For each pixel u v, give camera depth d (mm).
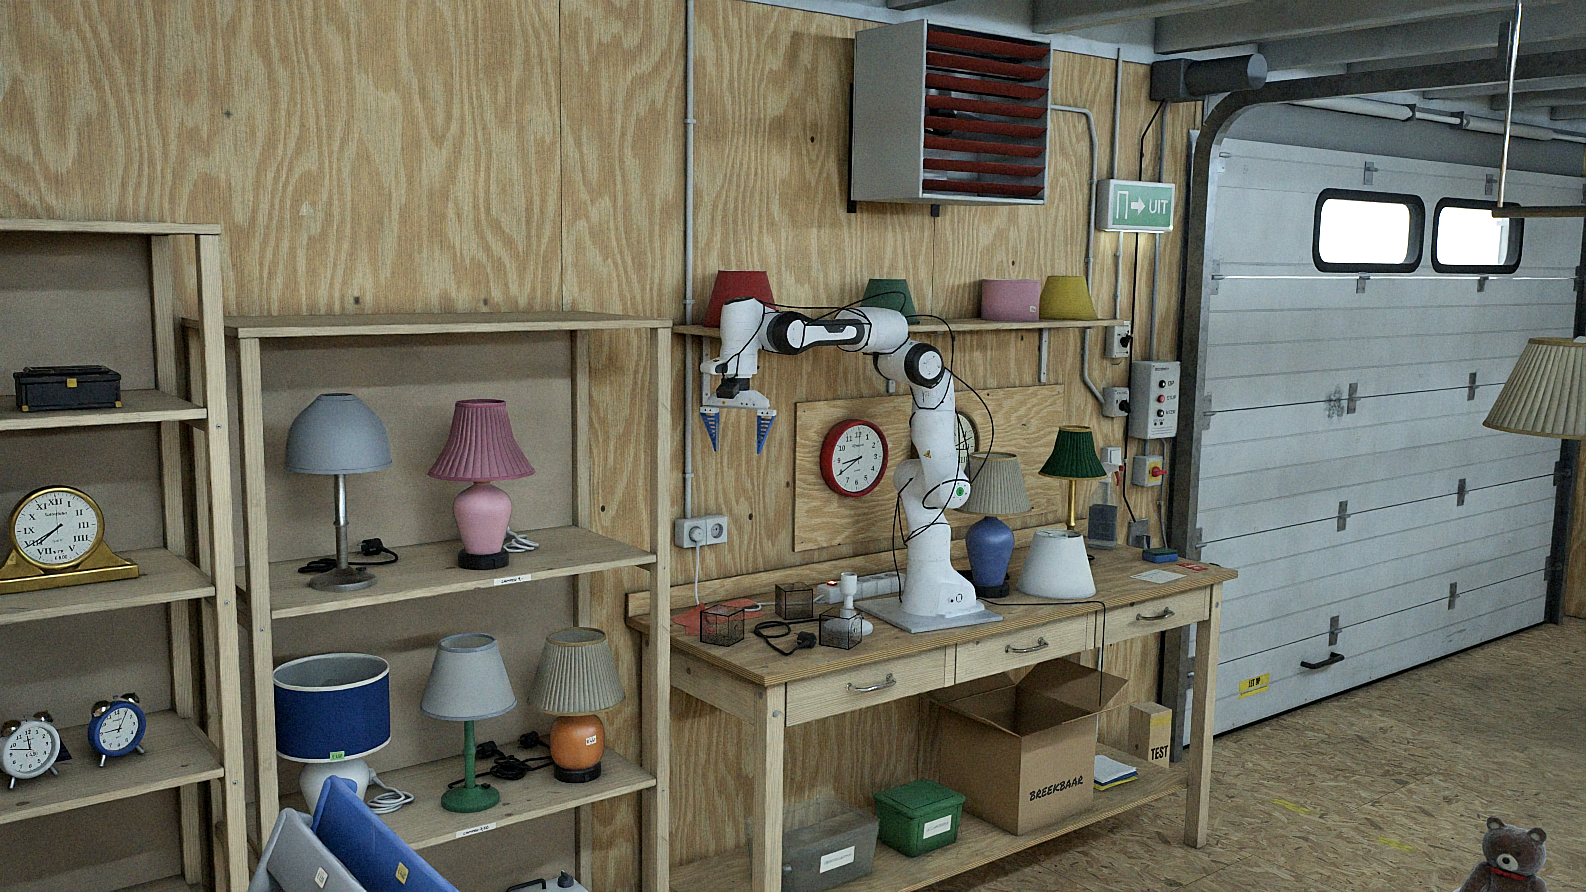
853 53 3611
